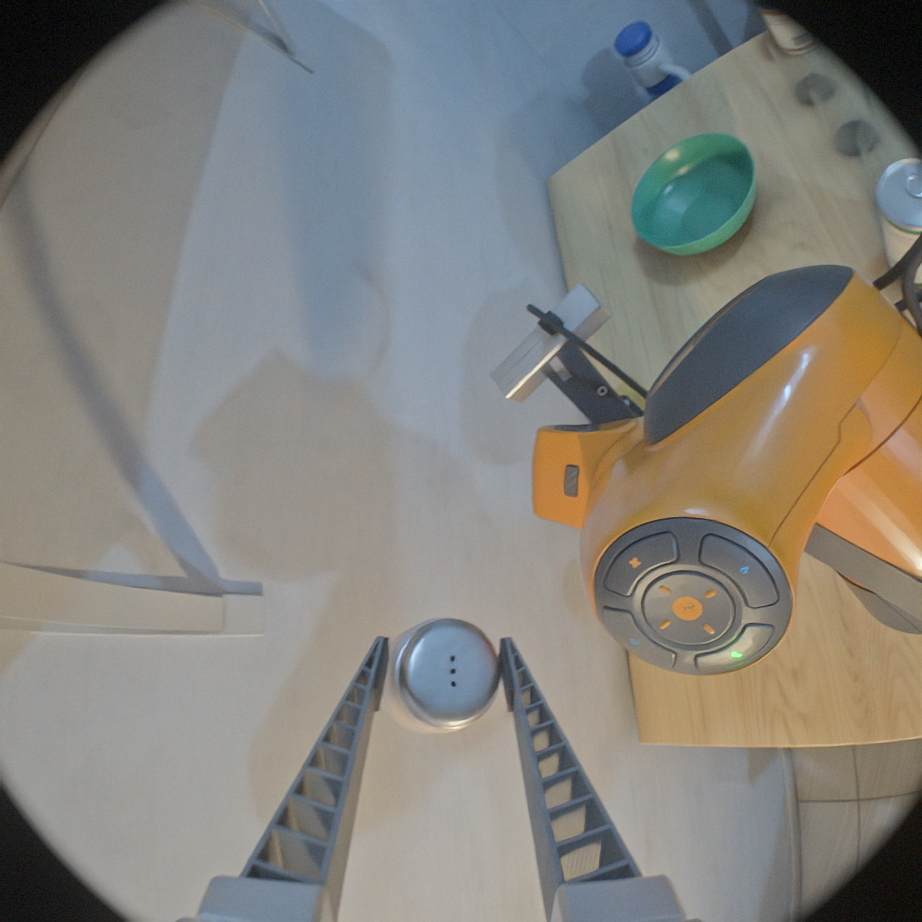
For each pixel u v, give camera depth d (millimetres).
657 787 551
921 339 160
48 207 248
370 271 438
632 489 187
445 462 440
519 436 539
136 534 248
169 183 312
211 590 268
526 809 392
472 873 335
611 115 1252
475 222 604
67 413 237
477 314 546
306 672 295
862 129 440
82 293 255
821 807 900
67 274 251
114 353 262
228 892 84
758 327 172
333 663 310
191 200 322
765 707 435
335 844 102
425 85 620
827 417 157
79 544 226
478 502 457
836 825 867
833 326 157
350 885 271
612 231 669
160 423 272
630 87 1173
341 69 493
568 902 86
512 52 949
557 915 87
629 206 654
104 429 249
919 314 156
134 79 306
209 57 363
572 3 967
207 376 301
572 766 130
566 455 315
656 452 201
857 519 173
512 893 355
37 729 190
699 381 188
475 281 563
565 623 504
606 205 684
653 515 165
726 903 614
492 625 425
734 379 177
